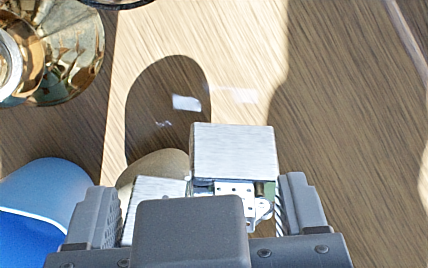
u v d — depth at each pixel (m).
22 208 0.306
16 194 0.324
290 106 0.392
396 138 0.395
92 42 0.379
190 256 0.183
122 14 0.381
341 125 0.394
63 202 0.333
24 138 0.400
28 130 0.399
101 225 0.251
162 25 0.382
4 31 0.297
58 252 0.226
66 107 0.395
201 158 0.302
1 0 0.371
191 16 0.381
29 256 0.386
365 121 0.393
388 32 0.381
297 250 0.219
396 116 0.392
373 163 0.399
